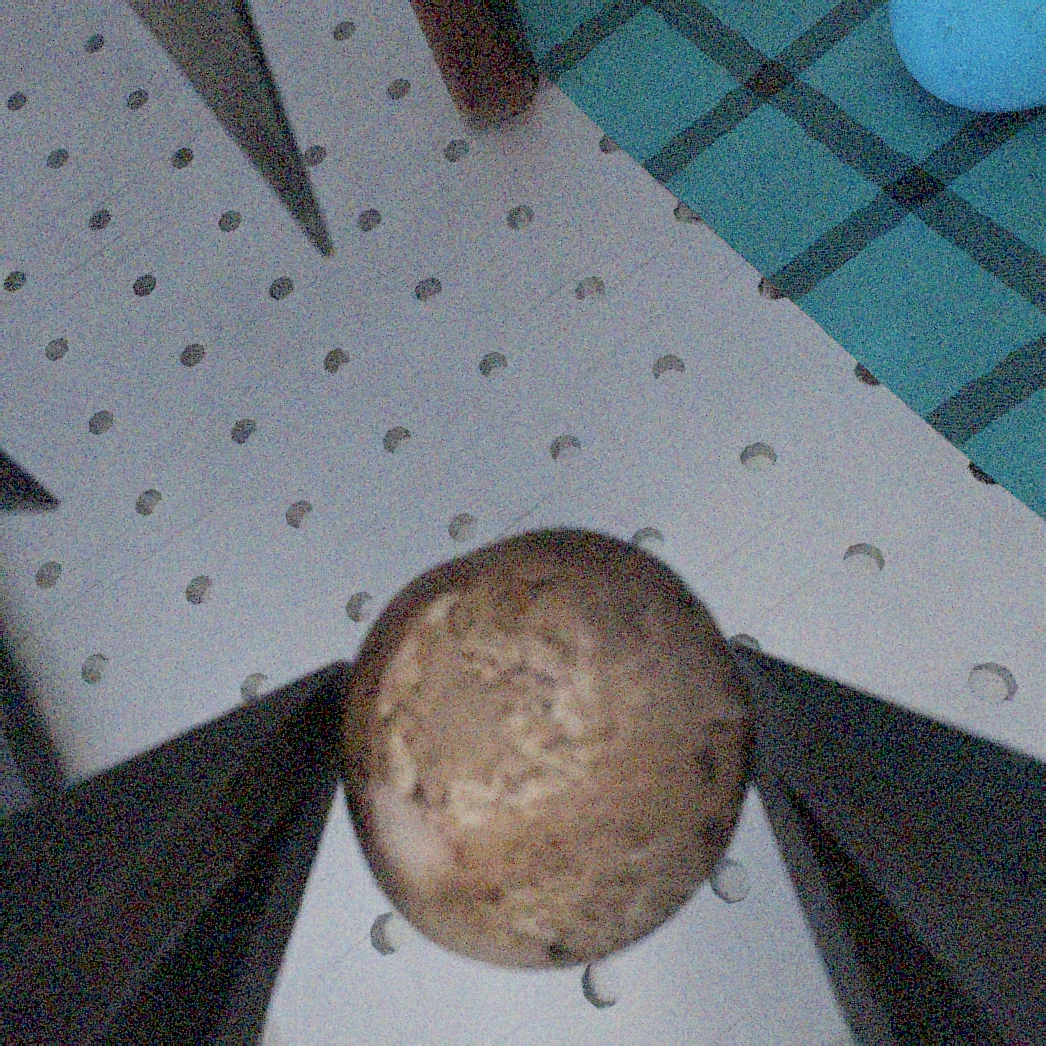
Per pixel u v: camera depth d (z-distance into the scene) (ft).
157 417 1.354
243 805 0.278
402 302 1.313
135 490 1.318
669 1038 0.918
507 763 0.284
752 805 0.967
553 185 1.314
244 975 0.283
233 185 1.475
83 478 1.348
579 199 1.294
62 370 1.431
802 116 1.233
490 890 0.291
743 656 0.345
